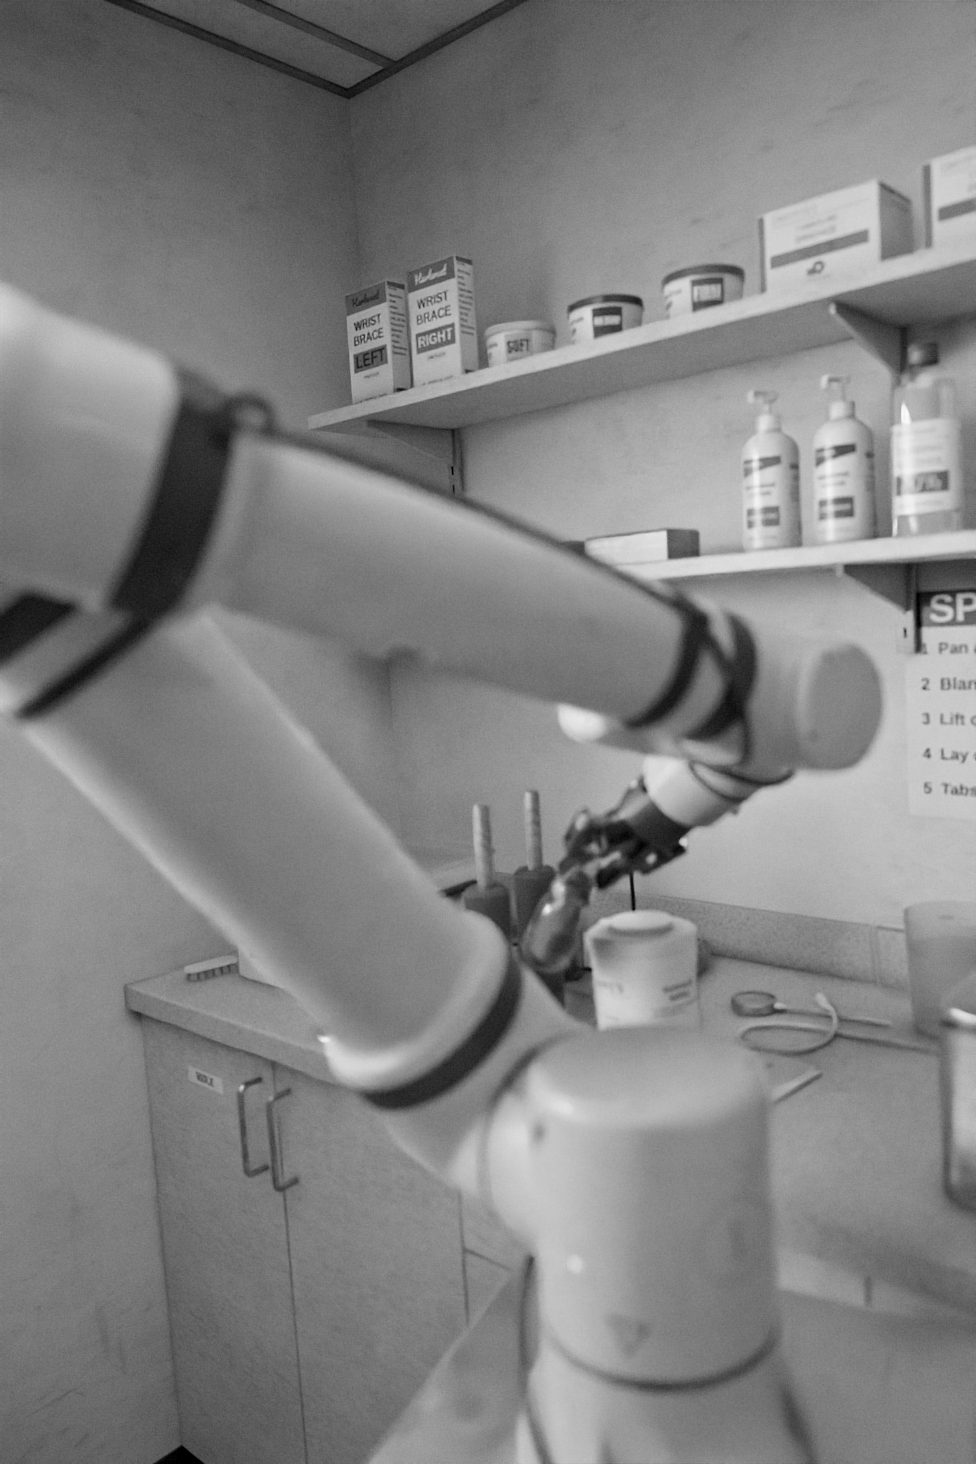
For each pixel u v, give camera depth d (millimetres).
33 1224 1644
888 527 1470
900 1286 916
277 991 1662
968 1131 952
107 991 1725
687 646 701
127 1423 1767
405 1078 765
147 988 1715
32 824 1630
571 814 1890
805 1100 1189
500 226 1846
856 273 1221
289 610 587
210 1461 1776
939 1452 747
